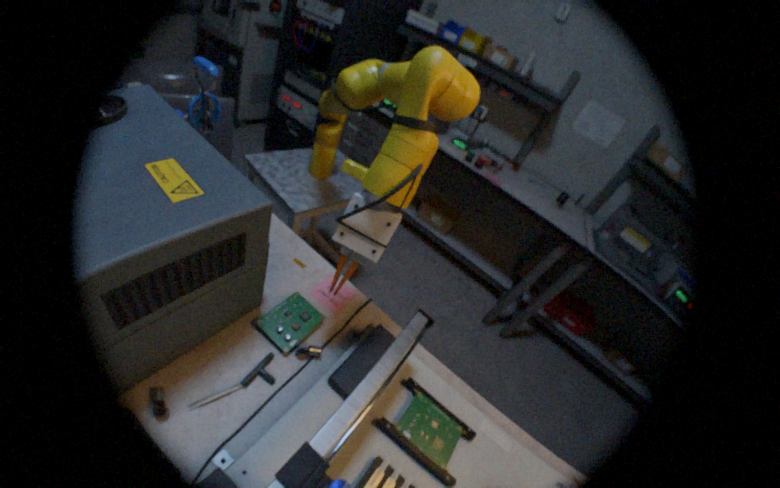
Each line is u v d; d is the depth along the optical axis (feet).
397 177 1.170
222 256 1.077
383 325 1.896
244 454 1.059
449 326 6.004
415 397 1.485
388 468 1.182
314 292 1.884
